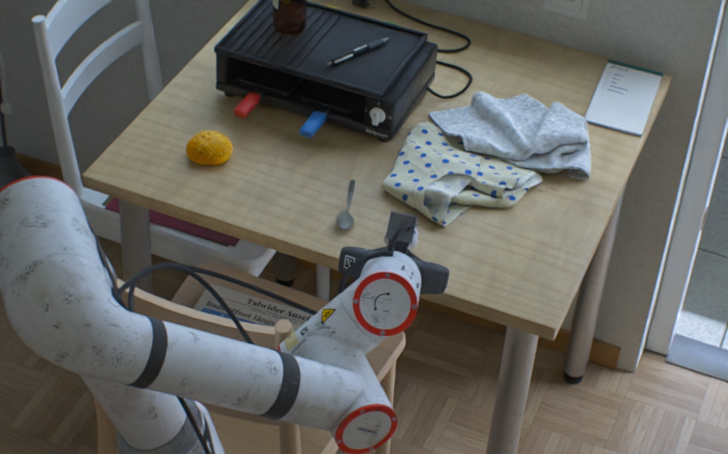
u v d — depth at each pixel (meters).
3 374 3.033
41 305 1.512
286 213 2.302
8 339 3.113
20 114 3.448
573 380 3.102
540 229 2.308
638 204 2.893
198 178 2.357
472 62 2.666
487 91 2.597
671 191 2.844
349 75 2.438
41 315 1.511
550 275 2.225
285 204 2.319
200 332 1.620
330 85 2.421
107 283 1.569
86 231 1.613
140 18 2.907
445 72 2.635
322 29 2.544
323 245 2.248
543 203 2.359
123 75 3.244
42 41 2.585
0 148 3.323
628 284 3.018
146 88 3.239
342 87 2.413
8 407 2.962
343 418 1.716
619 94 2.606
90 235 1.621
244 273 2.644
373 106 2.413
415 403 3.044
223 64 2.488
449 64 2.646
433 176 2.342
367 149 2.443
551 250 2.270
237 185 2.349
